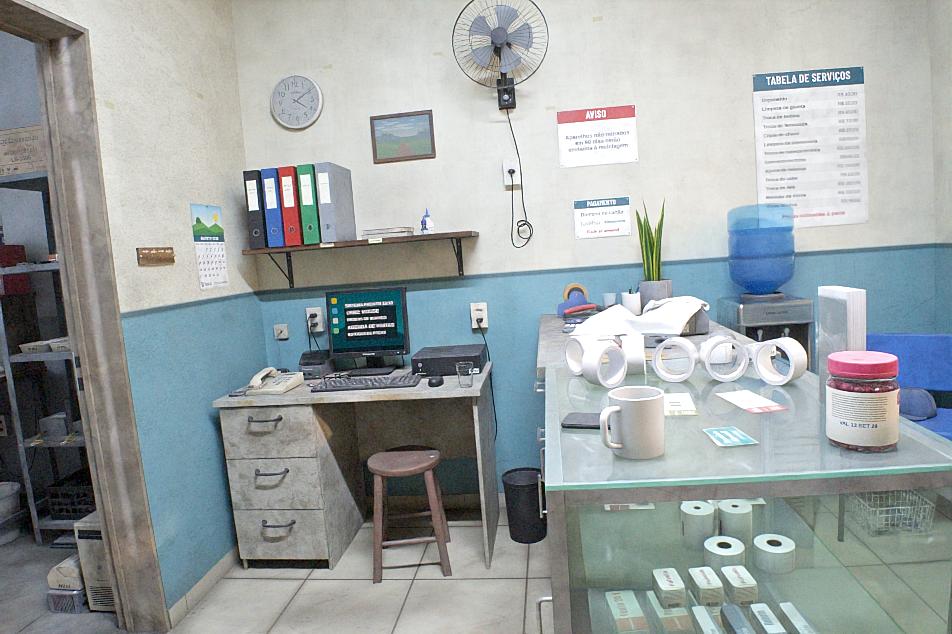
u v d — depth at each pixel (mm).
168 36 2269
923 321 2603
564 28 2630
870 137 2541
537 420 2845
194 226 2392
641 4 2583
